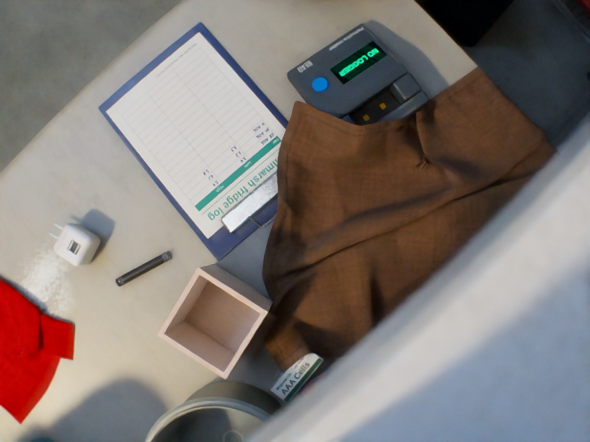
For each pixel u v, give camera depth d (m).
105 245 0.629
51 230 0.630
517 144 0.624
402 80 0.590
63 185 0.632
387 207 0.615
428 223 0.592
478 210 0.587
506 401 0.112
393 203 0.619
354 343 0.610
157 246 0.629
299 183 0.621
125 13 1.538
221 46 0.634
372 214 0.602
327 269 0.597
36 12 1.541
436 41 0.636
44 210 0.631
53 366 0.623
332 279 0.601
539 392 0.112
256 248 0.628
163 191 0.628
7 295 0.616
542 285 0.113
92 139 0.633
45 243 0.629
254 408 0.513
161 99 0.630
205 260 0.628
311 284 0.600
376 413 0.112
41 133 0.636
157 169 0.627
